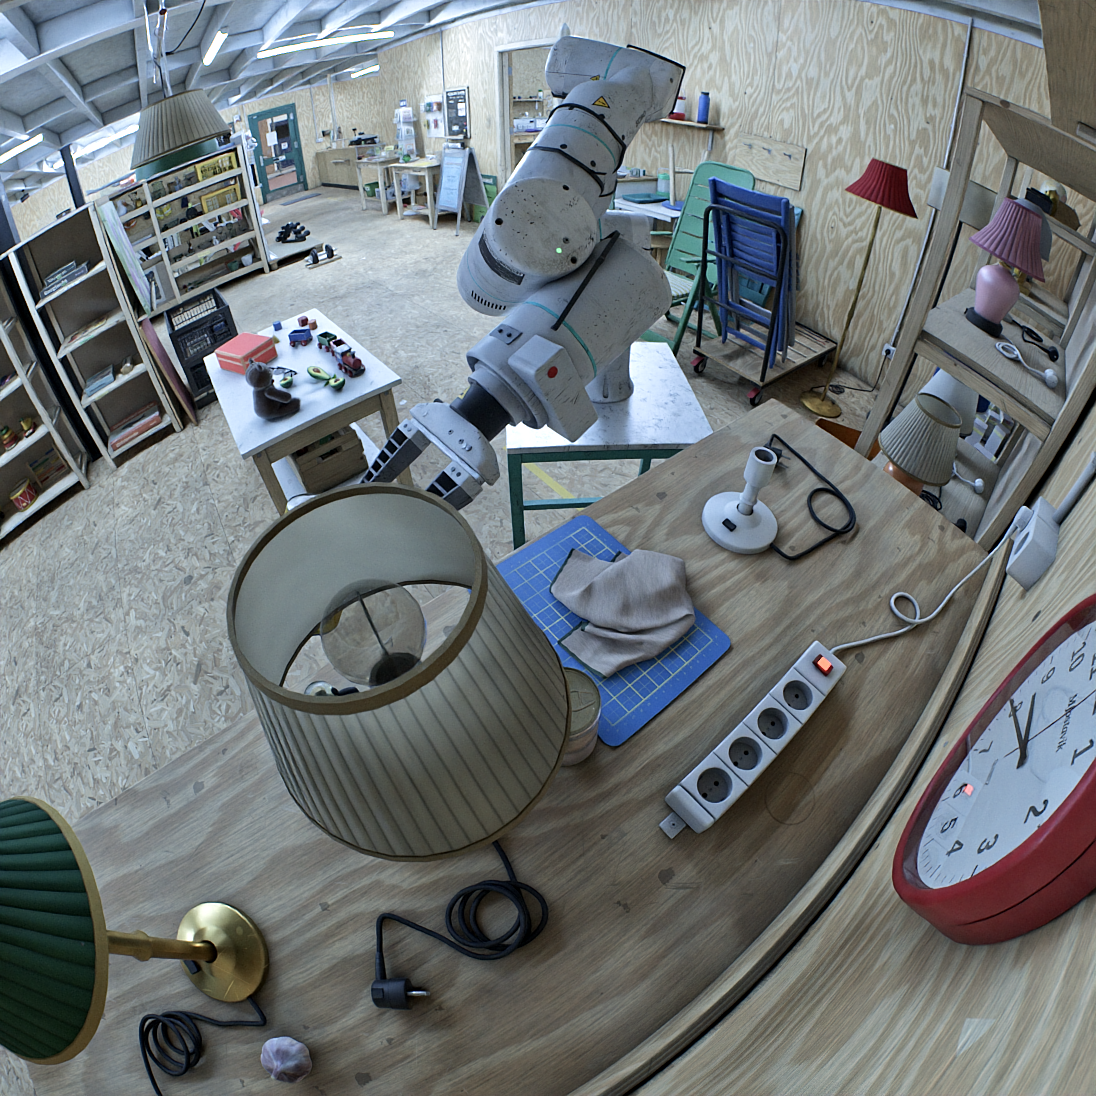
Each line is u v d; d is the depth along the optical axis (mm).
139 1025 272
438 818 254
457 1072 321
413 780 231
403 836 259
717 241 2101
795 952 320
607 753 558
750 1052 215
